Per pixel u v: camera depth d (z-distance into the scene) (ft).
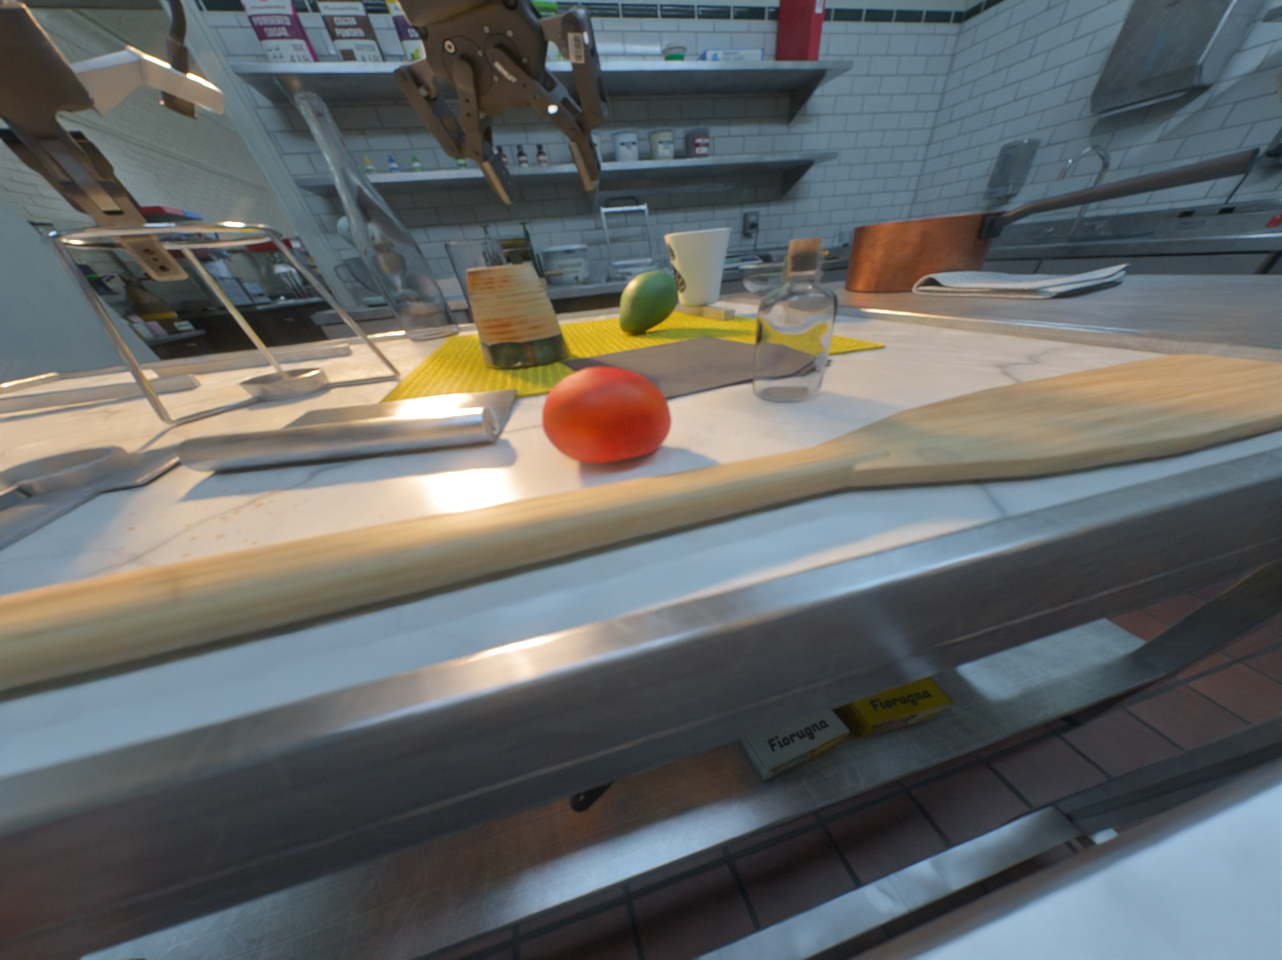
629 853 1.481
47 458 0.748
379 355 1.204
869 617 0.339
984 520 0.415
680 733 0.398
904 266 1.798
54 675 0.311
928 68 6.316
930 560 0.326
